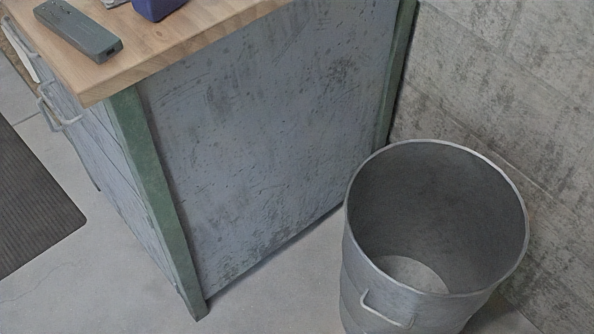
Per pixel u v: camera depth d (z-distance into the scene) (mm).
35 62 1201
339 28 1029
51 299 1483
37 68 1235
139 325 1444
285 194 1329
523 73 1043
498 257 1179
